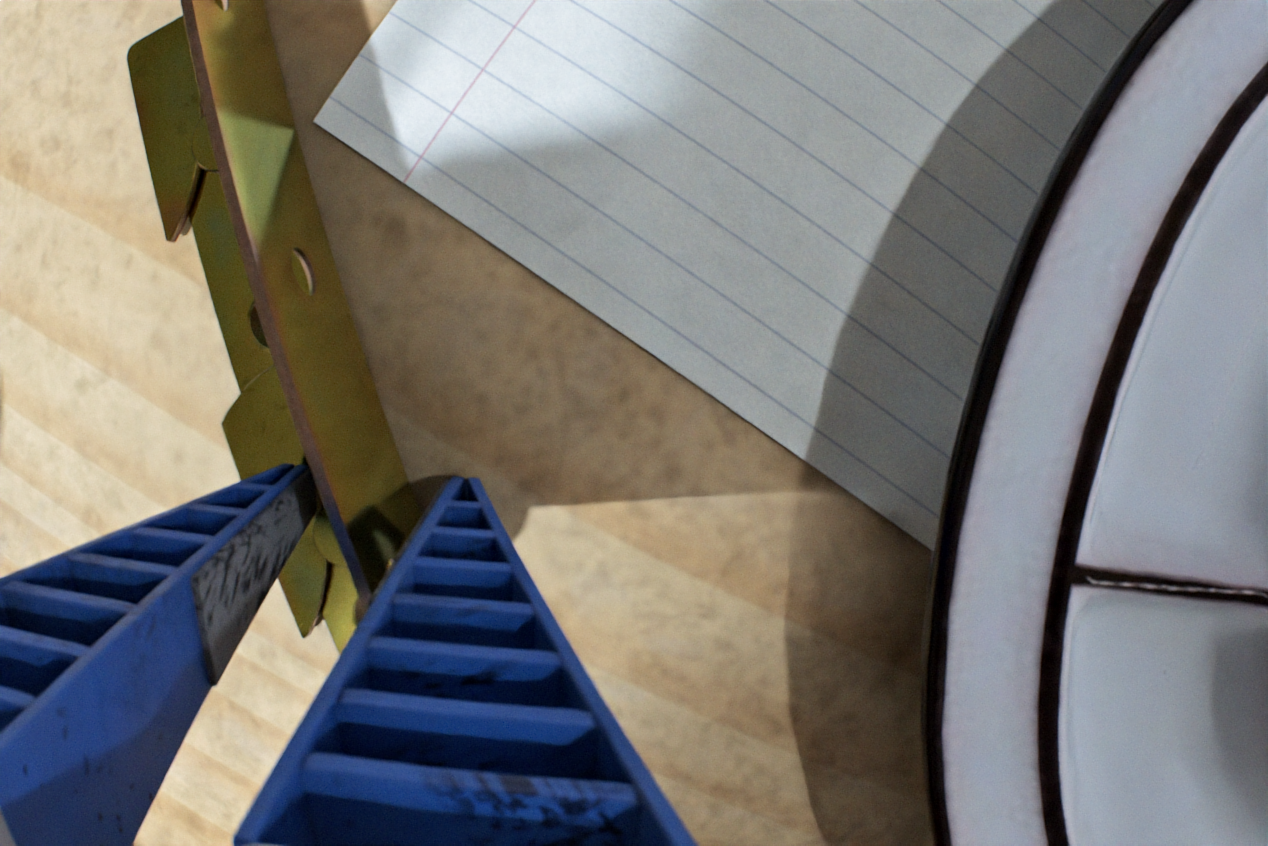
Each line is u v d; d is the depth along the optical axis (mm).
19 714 67
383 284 147
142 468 153
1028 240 115
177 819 161
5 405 154
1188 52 112
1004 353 117
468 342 148
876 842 154
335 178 146
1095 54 137
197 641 101
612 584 151
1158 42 111
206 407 151
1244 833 138
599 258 145
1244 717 129
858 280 143
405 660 89
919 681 150
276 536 127
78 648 78
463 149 144
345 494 121
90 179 148
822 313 144
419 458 150
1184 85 114
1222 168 115
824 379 145
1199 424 132
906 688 151
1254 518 127
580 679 86
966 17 138
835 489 148
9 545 157
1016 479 121
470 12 141
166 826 162
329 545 144
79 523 155
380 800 68
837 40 139
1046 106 139
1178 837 141
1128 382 121
